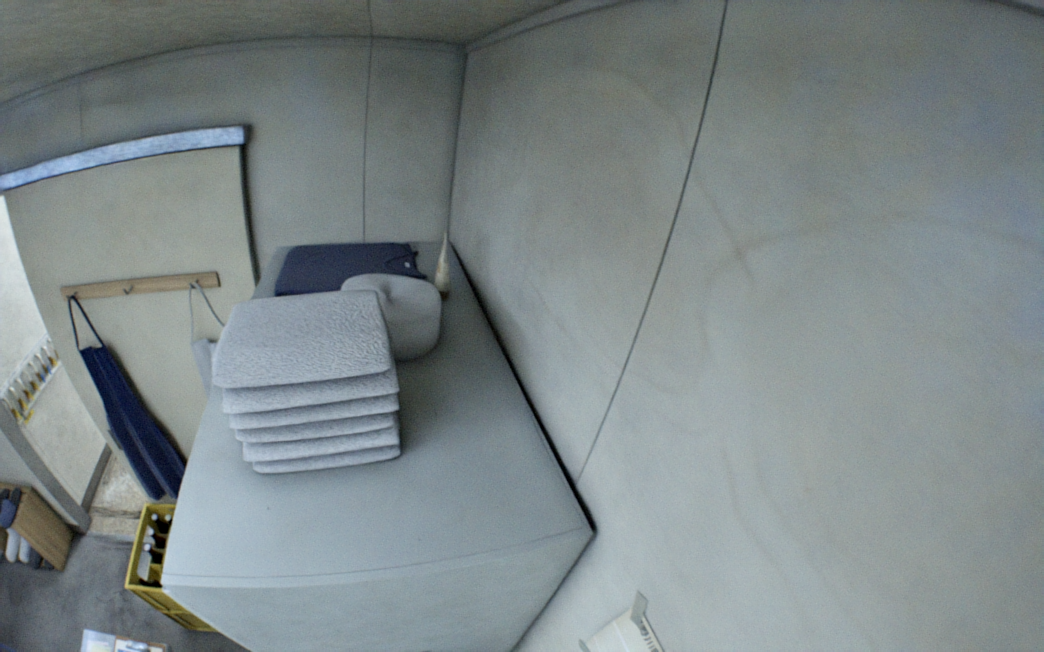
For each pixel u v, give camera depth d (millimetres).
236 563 294
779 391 209
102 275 775
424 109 955
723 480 251
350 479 422
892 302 137
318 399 361
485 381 617
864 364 154
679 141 275
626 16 305
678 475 299
